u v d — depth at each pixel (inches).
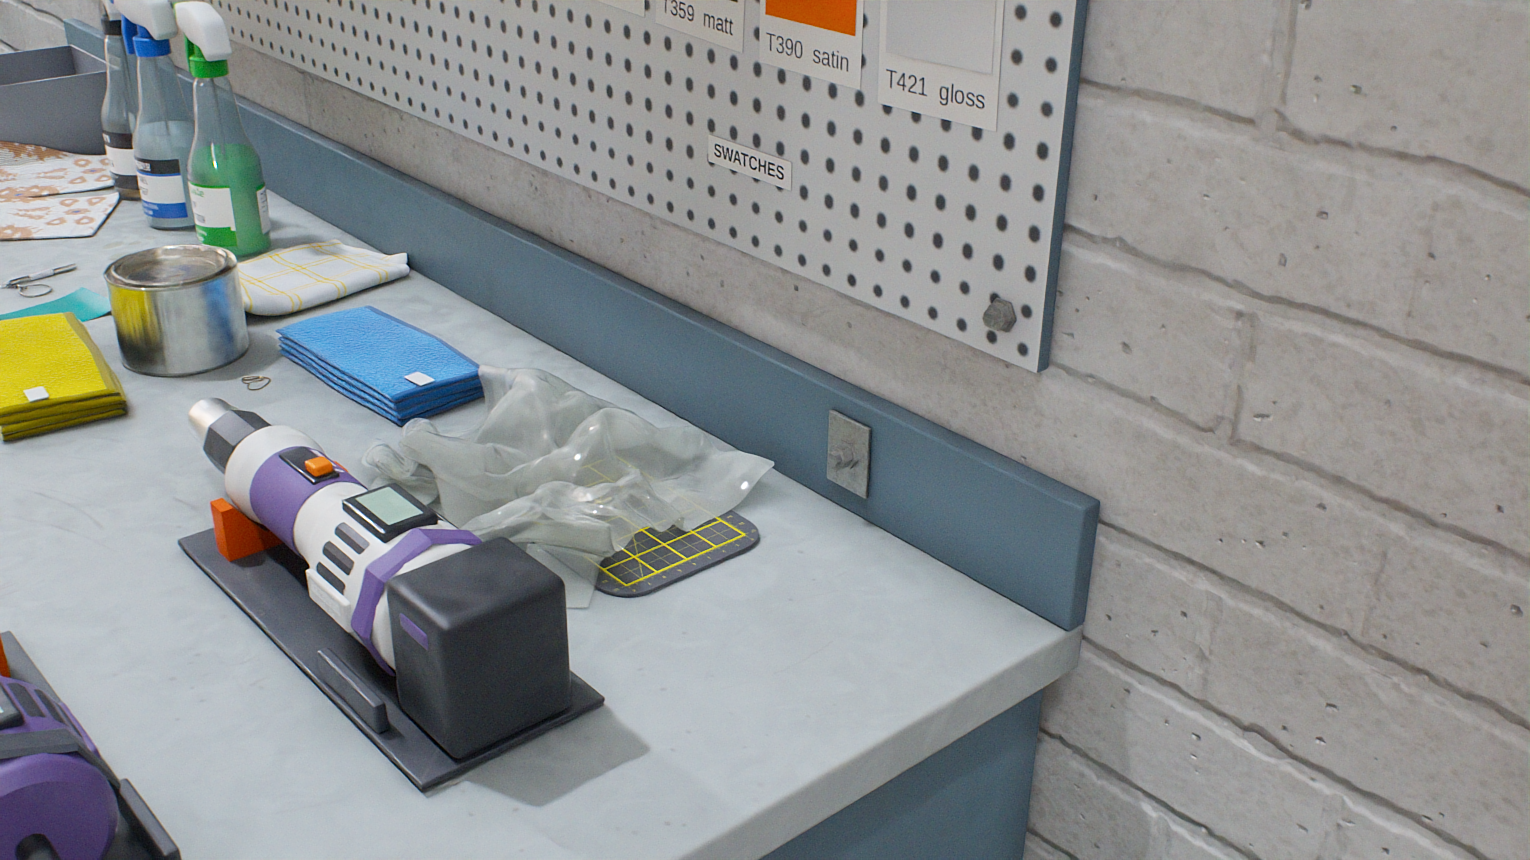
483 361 51.40
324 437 46.16
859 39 37.14
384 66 56.52
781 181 40.93
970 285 36.71
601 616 37.63
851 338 41.61
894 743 33.77
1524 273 27.06
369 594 32.96
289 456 37.91
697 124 43.07
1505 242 27.15
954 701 34.86
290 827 30.63
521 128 50.38
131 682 34.92
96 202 65.49
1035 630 37.35
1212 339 32.56
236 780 31.90
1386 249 28.93
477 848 30.16
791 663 35.96
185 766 32.28
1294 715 33.79
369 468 44.42
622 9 44.17
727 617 37.67
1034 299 35.27
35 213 64.03
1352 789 33.16
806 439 43.05
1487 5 26.21
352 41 57.92
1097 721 38.60
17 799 26.48
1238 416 32.62
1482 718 30.25
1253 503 32.98
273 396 48.70
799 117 39.68
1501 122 26.60
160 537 40.74
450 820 30.89
